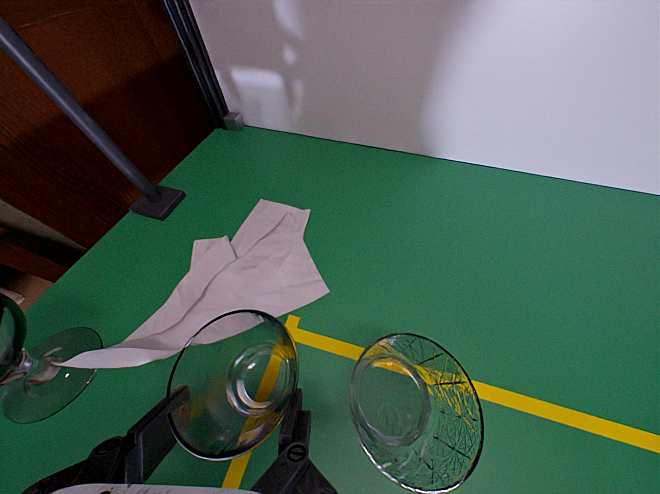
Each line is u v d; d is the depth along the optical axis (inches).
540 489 7.21
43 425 8.19
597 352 9.38
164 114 39.24
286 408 5.23
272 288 10.34
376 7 11.21
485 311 10.35
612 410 8.31
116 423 8.21
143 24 32.96
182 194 14.24
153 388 8.79
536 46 10.71
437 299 10.68
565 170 14.76
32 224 32.59
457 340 9.67
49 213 29.23
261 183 15.22
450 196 14.42
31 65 7.86
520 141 14.15
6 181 25.22
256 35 13.67
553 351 9.41
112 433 8.05
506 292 10.85
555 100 12.09
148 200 13.76
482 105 13.21
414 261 11.82
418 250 12.19
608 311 10.31
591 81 11.12
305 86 15.23
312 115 16.76
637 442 7.81
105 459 4.05
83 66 28.31
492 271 11.47
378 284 11.12
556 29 10.12
